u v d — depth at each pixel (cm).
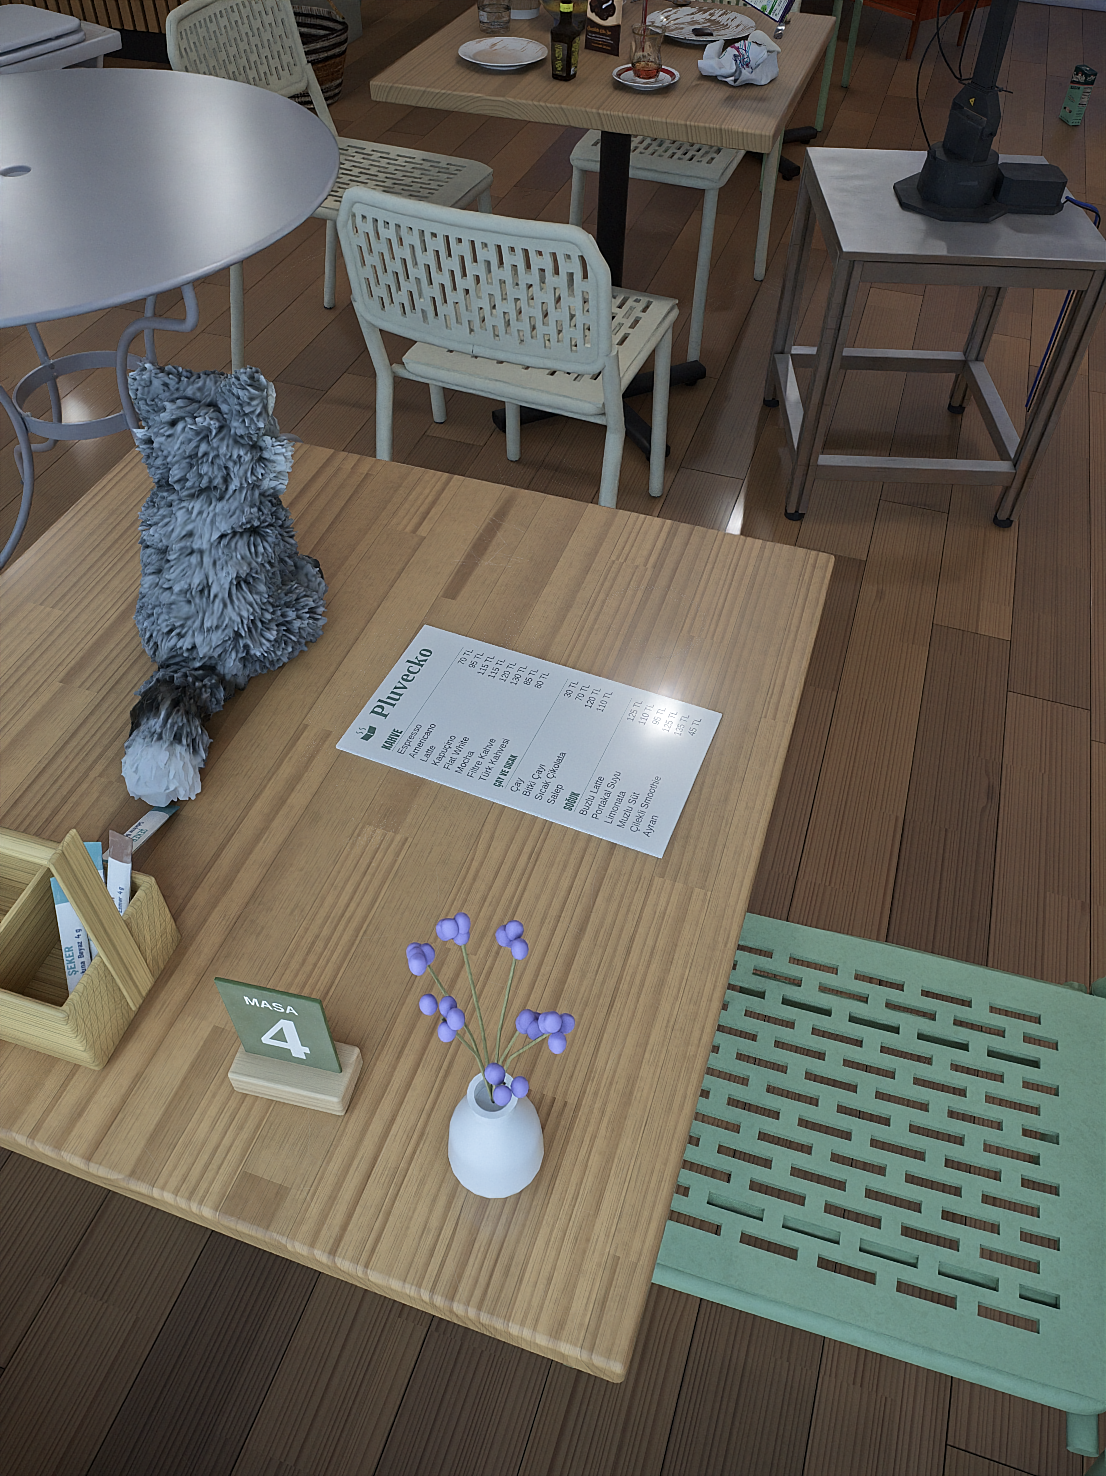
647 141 246.8
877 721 187.0
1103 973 154.6
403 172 232.8
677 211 327.5
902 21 467.5
